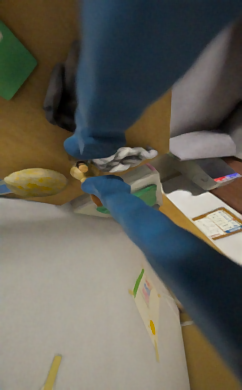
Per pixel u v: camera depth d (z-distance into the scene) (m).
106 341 0.258
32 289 0.215
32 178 0.209
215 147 0.696
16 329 0.170
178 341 0.482
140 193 0.450
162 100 0.199
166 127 0.258
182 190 2.025
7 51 0.102
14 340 0.163
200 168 1.403
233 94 0.561
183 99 0.543
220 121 0.736
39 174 0.213
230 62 0.439
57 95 0.115
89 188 0.085
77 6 0.100
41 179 0.217
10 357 0.152
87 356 0.215
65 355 0.193
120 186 0.075
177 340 0.481
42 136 0.186
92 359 0.218
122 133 0.056
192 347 0.473
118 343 0.277
